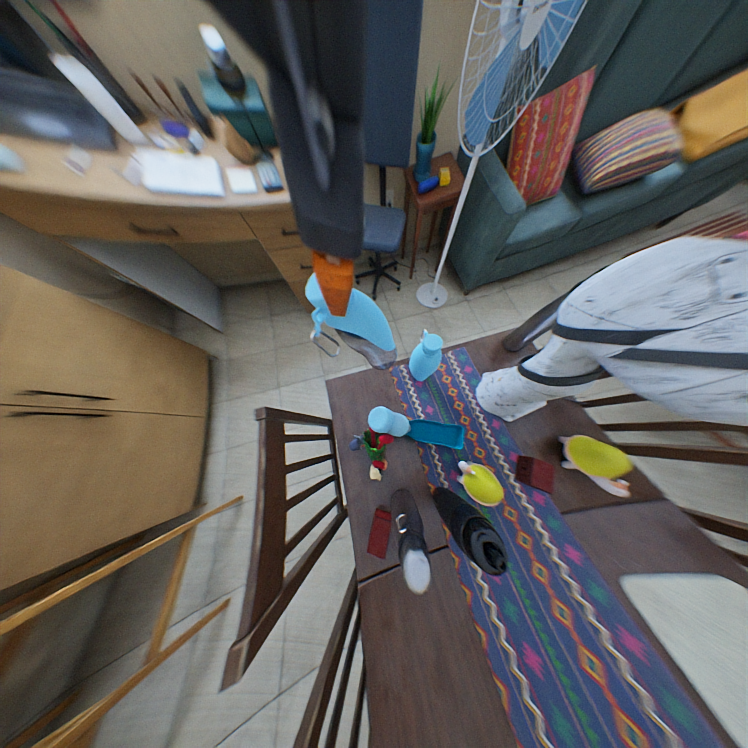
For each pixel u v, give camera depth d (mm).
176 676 984
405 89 1048
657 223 1834
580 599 442
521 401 455
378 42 997
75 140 949
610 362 284
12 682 933
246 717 940
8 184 880
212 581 1059
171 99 1031
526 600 438
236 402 1376
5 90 992
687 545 480
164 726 954
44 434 807
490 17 1148
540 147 1205
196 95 1068
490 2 1126
